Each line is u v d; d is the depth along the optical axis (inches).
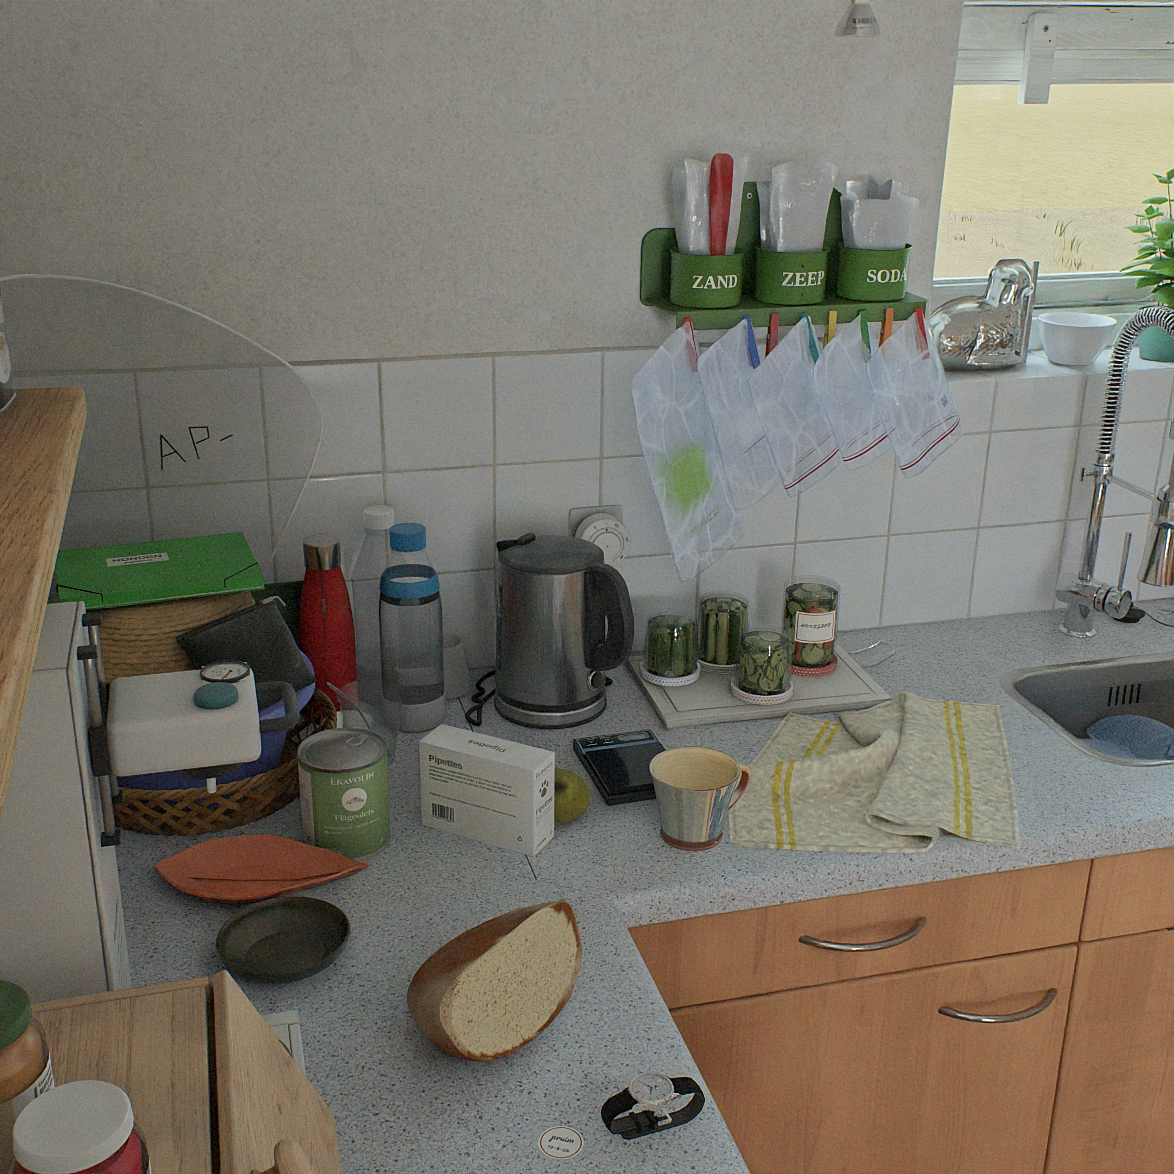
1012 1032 70.50
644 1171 45.59
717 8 71.91
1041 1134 73.64
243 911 56.73
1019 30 83.13
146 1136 36.04
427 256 72.43
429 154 70.68
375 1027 51.94
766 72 73.71
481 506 77.63
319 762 61.23
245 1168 35.35
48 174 66.49
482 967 49.21
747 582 83.79
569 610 71.97
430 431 75.35
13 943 41.93
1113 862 68.23
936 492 85.00
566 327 75.69
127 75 65.89
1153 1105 75.09
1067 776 70.16
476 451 76.43
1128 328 79.65
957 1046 69.85
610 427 77.99
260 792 64.04
